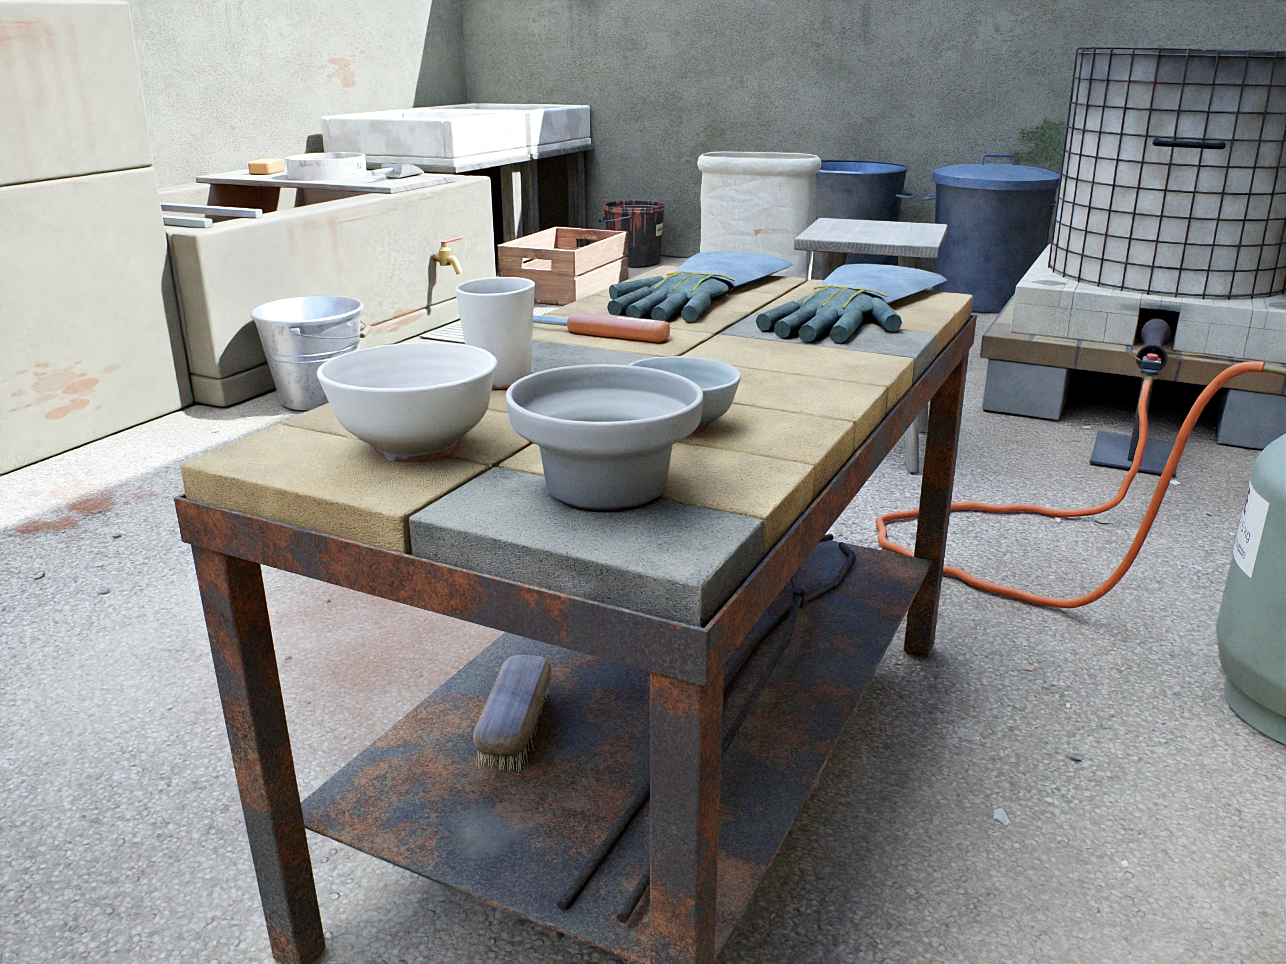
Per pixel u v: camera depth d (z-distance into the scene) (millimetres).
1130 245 2517
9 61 2174
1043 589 1826
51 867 1205
